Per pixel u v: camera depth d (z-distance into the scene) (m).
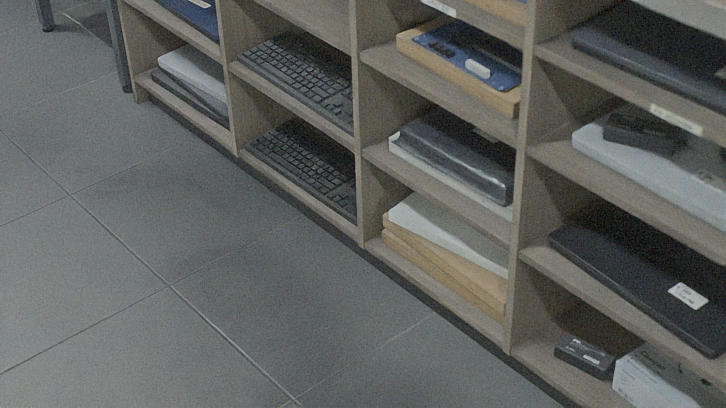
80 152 2.825
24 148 2.848
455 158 2.055
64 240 2.537
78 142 2.863
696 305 1.784
